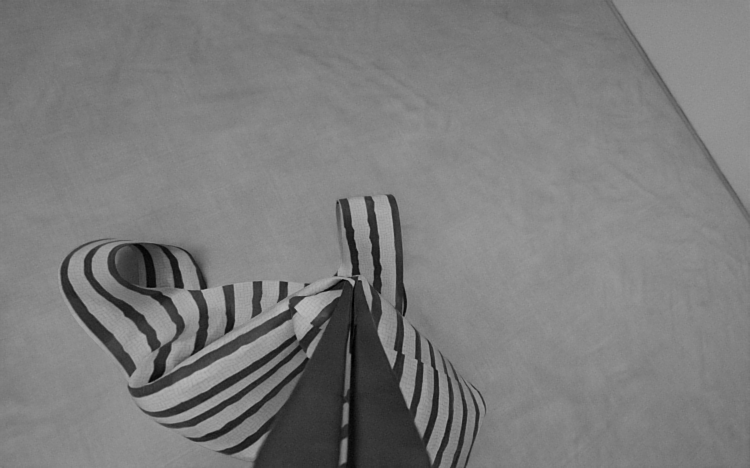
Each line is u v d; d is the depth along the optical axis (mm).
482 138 365
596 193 382
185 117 301
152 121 294
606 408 326
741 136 400
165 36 314
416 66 368
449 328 310
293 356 222
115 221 270
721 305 385
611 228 376
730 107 398
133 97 295
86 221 266
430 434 212
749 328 386
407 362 204
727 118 405
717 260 399
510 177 362
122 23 308
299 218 303
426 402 210
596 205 378
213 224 286
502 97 384
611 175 393
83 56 294
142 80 300
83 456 233
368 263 286
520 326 326
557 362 325
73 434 235
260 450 76
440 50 380
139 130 290
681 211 404
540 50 413
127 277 263
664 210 398
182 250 257
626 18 455
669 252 386
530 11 424
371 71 354
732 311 386
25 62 283
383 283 286
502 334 320
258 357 198
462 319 315
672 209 401
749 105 382
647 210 393
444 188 341
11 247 251
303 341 186
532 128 383
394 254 278
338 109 336
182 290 266
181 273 268
